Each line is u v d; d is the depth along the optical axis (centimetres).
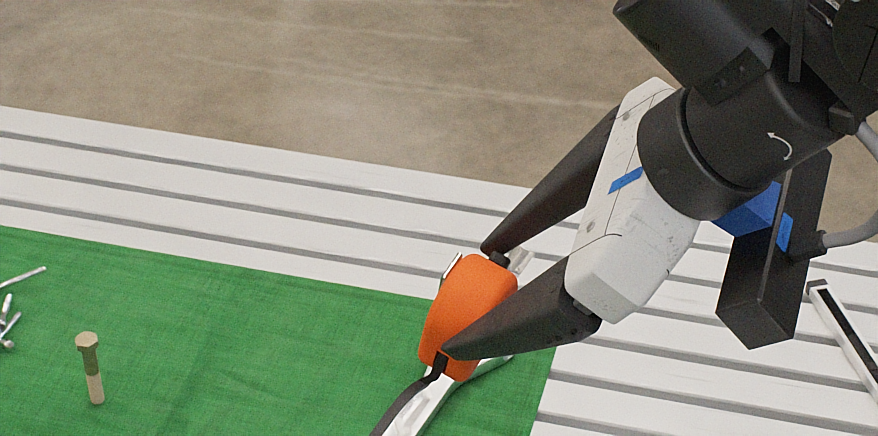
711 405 112.3
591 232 77.6
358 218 127.2
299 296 120.0
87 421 110.3
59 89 272.9
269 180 131.0
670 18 70.4
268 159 133.2
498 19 289.3
